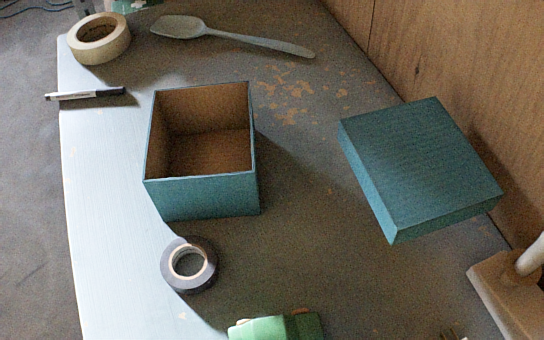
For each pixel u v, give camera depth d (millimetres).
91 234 500
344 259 473
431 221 395
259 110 609
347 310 438
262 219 506
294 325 405
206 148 568
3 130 1790
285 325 397
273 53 683
